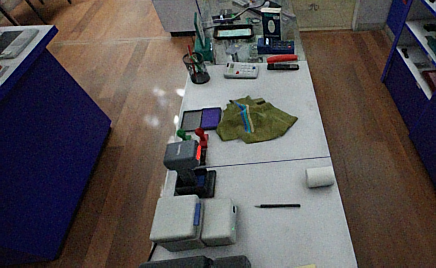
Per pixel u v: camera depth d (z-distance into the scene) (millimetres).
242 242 652
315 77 2571
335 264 626
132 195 1750
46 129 1472
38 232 1364
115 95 2344
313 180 707
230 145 838
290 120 902
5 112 1257
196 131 782
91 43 2840
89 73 2526
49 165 1469
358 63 2731
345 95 2418
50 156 1481
